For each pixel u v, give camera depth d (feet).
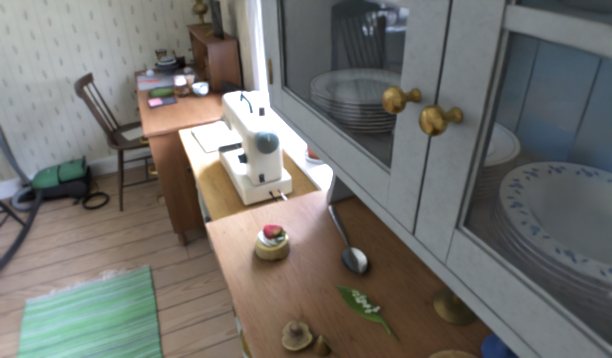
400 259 2.662
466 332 2.127
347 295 2.392
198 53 7.726
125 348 4.984
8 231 7.166
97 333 5.175
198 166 4.625
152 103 6.353
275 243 2.620
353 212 3.141
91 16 7.417
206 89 6.649
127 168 9.305
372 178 1.515
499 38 0.830
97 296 5.775
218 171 4.513
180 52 8.609
